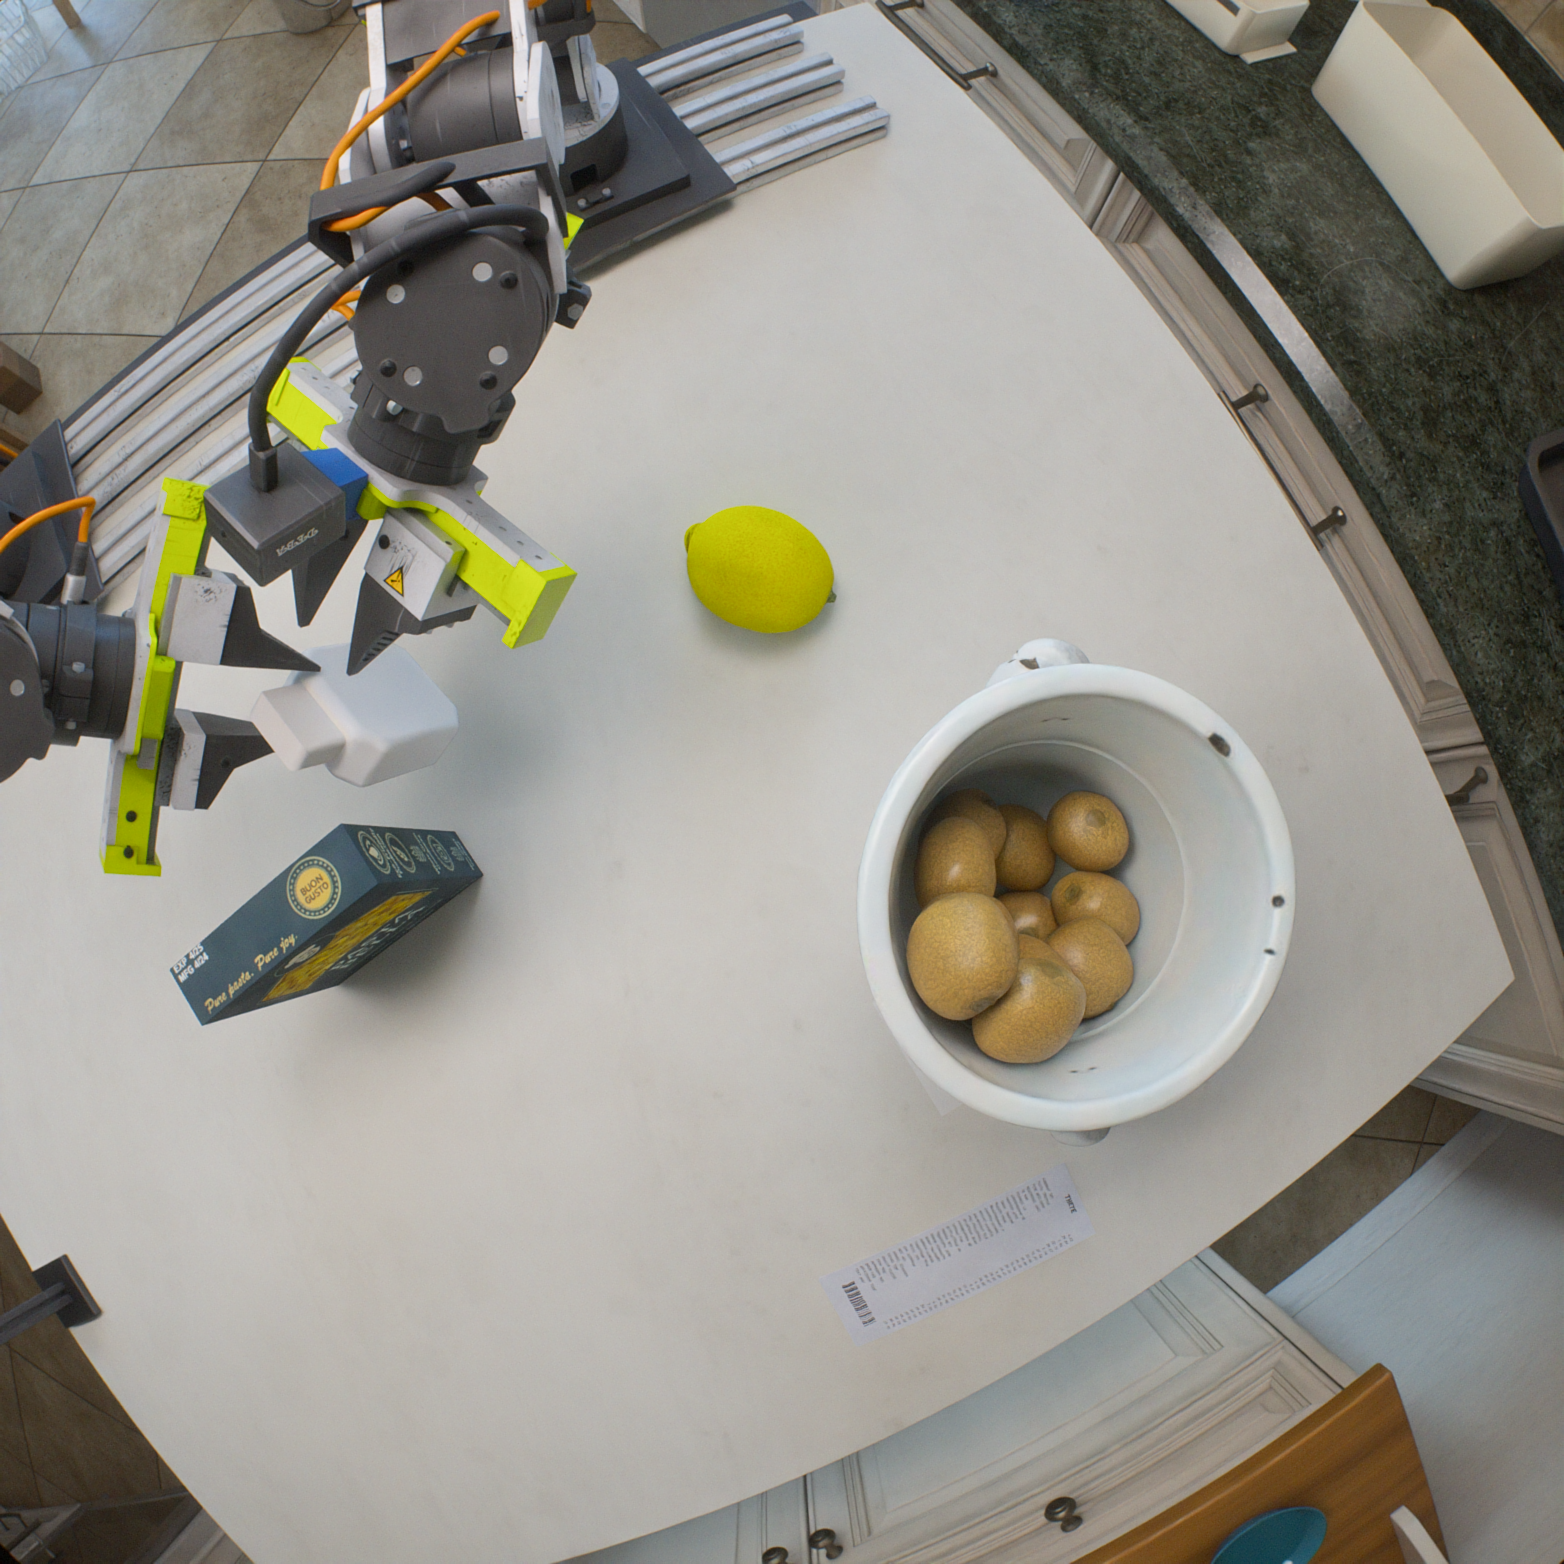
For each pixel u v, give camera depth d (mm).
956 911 402
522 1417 612
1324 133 680
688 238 679
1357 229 671
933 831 490
